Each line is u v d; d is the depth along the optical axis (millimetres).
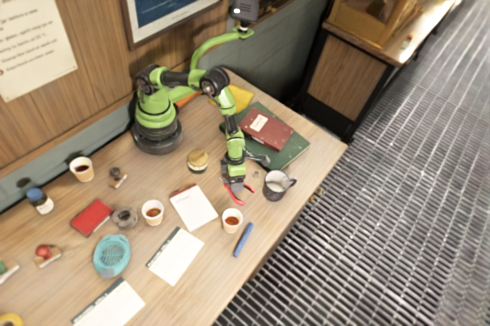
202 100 1399
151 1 979
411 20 2243
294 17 1943
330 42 2175
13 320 828
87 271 934
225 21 1349
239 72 1769
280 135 1277
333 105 2464
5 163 901
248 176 1204
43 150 969
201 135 1286
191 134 1281
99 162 1147
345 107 2408
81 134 1095
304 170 1258
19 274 906
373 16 1960
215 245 1032
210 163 1214
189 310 912
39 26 763
